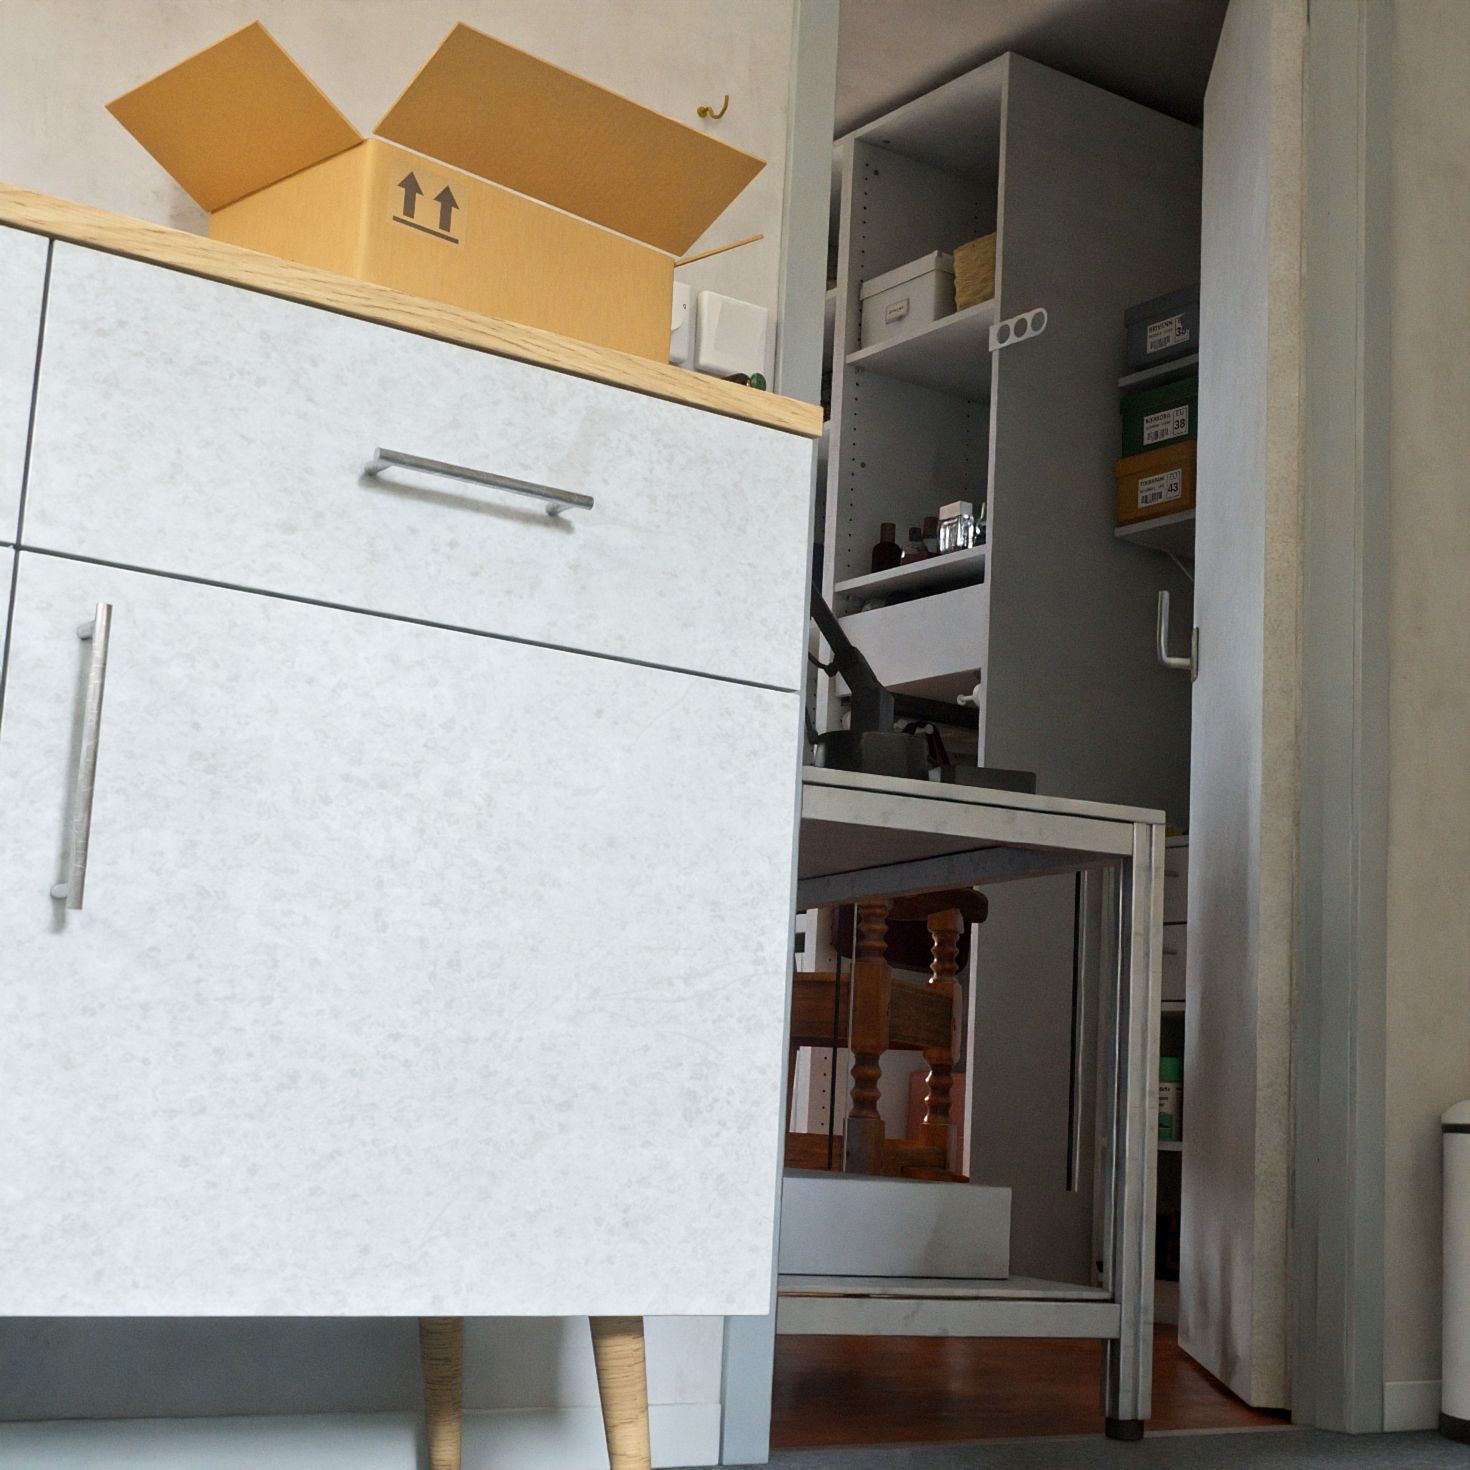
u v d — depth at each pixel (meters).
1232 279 3.291
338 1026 1.480
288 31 1.982
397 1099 1.499
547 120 1.670
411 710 1.535
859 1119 3.648
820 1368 2.964
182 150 1.730
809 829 2.700
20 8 1.845
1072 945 4.262
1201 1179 3.246
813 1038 4.156
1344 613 2.723
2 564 1.385
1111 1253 2.435
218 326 1.483
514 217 1.720
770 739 1.704
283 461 1.500
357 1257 1.471
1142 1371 2.403
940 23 4.435
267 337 1.502
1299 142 2.926
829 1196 2.448
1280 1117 2.724
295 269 1.517
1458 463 2.860
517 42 2.117
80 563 1.413
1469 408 2.885
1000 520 4.269
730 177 1.776
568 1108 1.572
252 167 1.711
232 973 1.443
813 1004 3.718
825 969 4.529
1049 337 4.392
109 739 1.412
